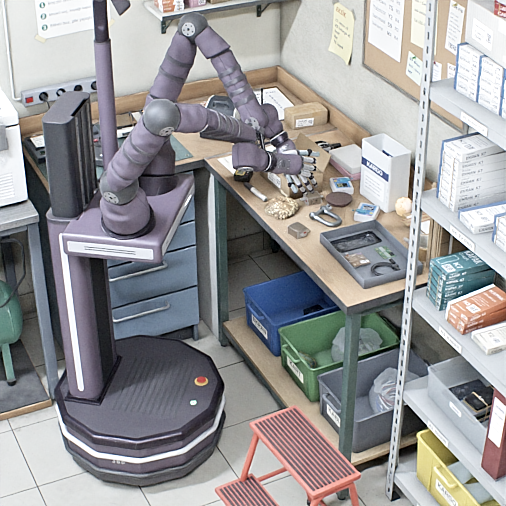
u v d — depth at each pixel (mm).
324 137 4079
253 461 3791
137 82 4268
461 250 3270
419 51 3500
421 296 3158
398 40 3598
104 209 3136
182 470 3662
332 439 3698
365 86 3917
